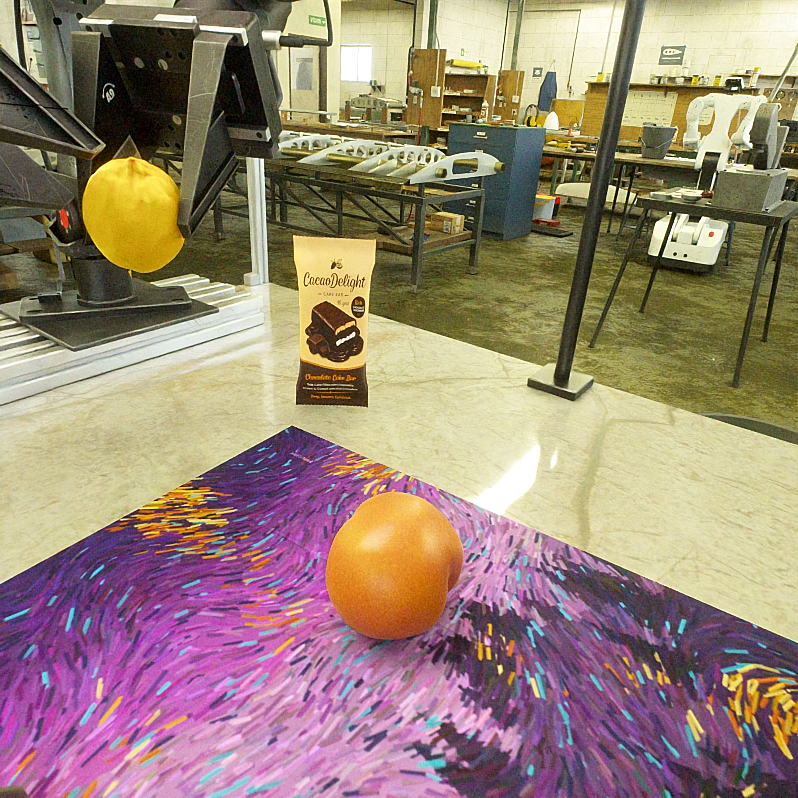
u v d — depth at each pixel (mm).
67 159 622
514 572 425
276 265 4501
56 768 287
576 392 675
